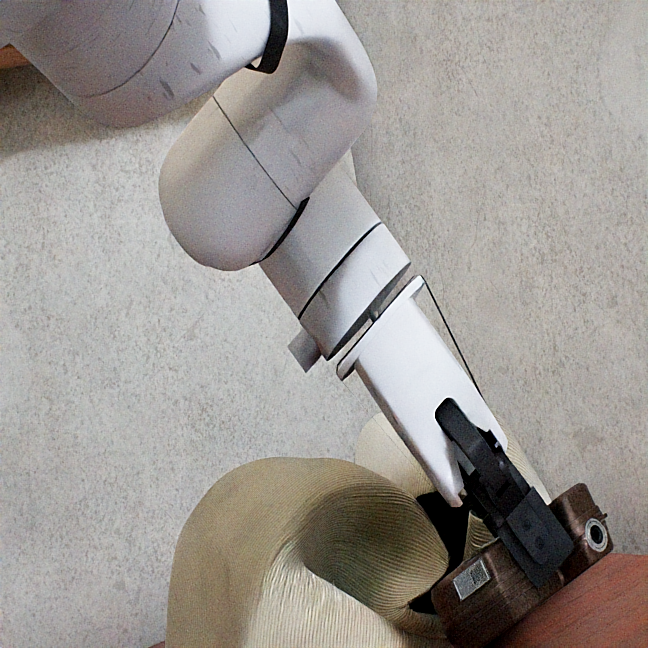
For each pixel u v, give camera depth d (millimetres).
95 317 1105
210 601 897
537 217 1069
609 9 959
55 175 1089
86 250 1103
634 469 1020
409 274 1233
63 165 1094
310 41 625
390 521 898
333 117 687
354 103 688
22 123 1072
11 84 1067
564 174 1033
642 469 1012
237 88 692
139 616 1115
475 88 1106
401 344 740
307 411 1232
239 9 591
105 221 1115
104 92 552
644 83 942
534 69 1040
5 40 381
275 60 609
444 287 1191
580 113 1005
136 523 1118
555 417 1091
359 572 912
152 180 1145
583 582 970
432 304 1210
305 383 1232
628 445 1022
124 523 1111
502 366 1139
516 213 1090
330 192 763
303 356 780
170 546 1137
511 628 913
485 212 1124
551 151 1041
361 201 776
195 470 1156
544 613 925
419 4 1150
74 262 1096
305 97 680
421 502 1129
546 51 1025
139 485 1122
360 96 686
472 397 734
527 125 1059
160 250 1146
